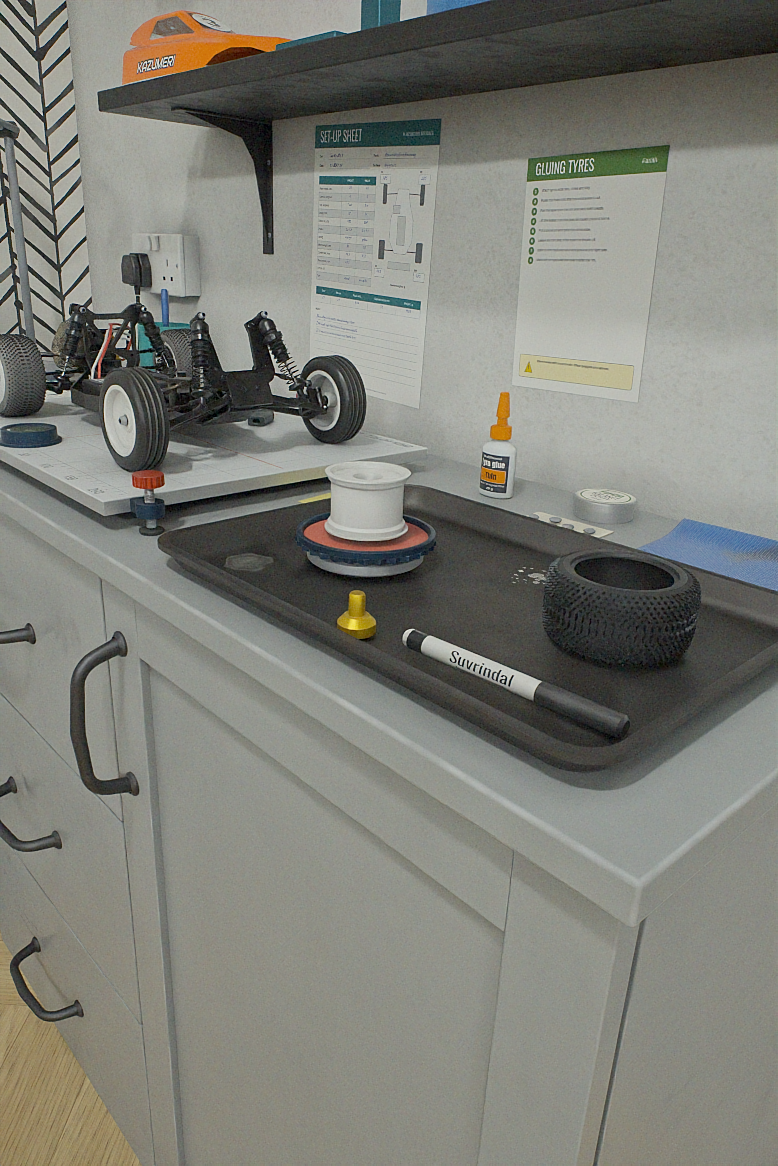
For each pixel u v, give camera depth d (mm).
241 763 560
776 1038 596
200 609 521
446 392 938
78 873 869
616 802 352
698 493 742
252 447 830
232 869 608
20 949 1154
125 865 755
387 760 404
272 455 802
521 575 595
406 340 966
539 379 841
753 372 683
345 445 856
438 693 397
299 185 1044
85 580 673
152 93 939
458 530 686
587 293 779
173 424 725
